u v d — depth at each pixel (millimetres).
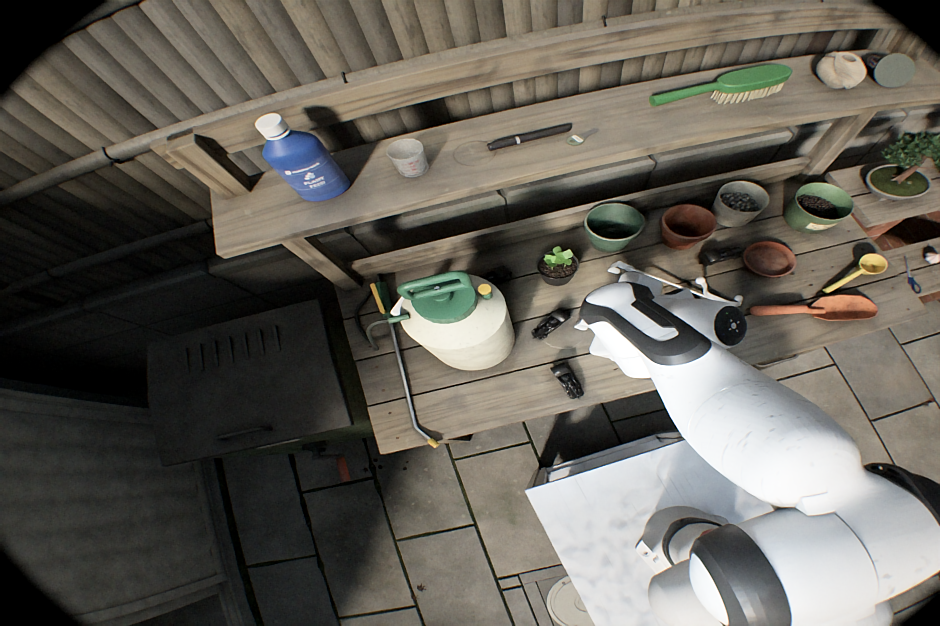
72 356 1558
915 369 1718
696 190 1097
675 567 588
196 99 734
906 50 666
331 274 1048
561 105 710
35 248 984
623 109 695
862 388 1713
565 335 1052
